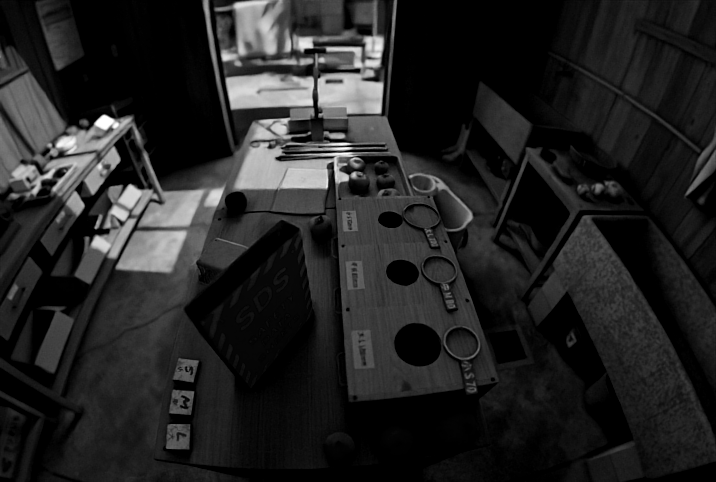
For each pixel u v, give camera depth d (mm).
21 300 858
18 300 863
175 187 2481
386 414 635
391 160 1335
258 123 1616
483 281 1899
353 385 553
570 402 1340
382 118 1688
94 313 1569
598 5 1312
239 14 3905
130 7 1673
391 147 1451
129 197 1953
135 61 2003
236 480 1079
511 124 1848
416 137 2915
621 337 992
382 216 974
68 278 1383
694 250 1006
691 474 634
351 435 608
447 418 572
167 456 530
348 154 1357
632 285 956
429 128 2847
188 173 2634
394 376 568
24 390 1021
